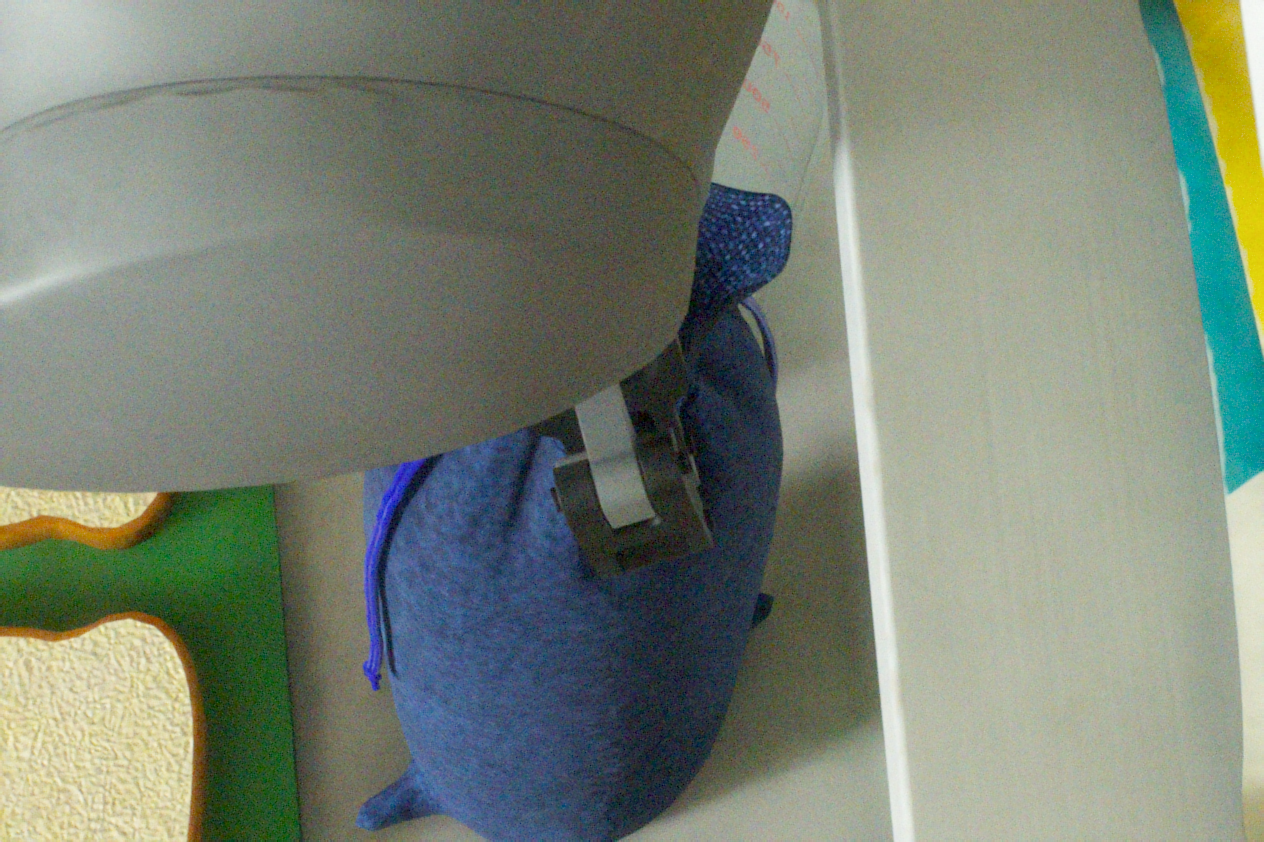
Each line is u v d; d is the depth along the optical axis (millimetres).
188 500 1093
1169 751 604
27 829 1041
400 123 456
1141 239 639
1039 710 606
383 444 499
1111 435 625
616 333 490
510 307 471
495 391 489
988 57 651
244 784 1061
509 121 462
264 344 469
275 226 454
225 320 465
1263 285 569
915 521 618
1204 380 629
